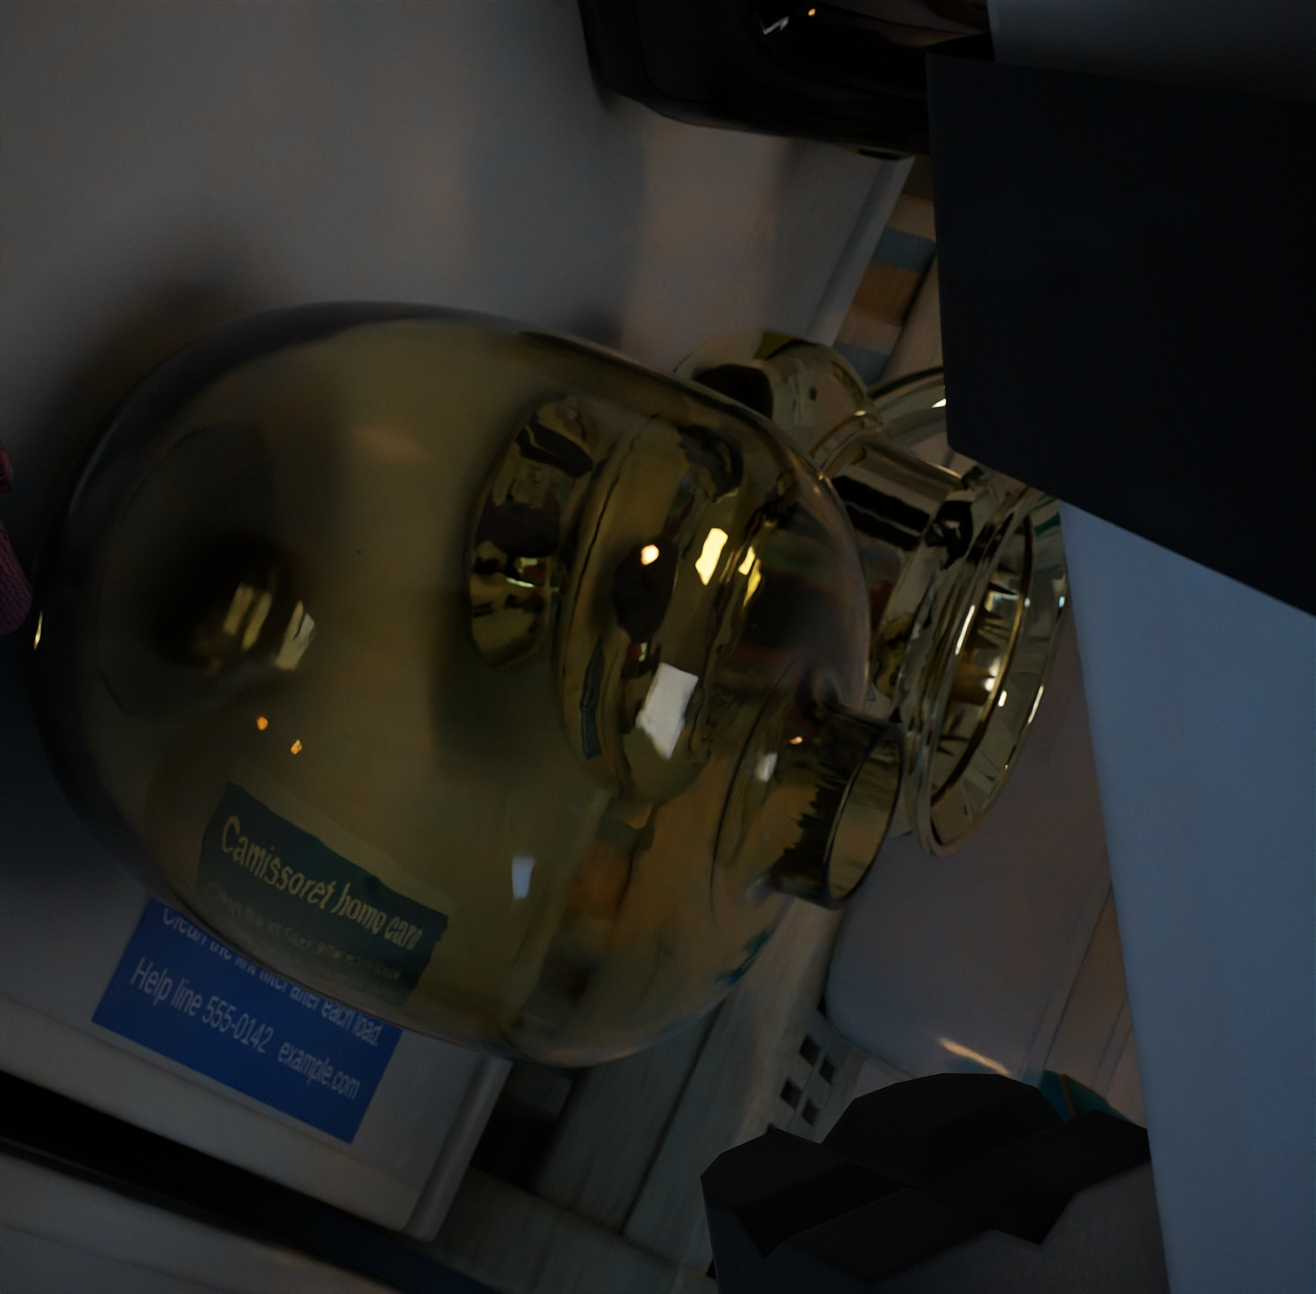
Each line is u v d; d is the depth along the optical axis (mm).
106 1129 706
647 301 510
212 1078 442
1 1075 600
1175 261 55
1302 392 51
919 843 445
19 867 369
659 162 495
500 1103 577
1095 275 59
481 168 431
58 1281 416
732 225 537
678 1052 565
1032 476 64
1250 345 53
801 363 454
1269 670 59
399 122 402
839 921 575
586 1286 548
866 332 622
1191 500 56
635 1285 545
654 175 494
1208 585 60
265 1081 461
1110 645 65
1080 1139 114
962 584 428
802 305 590
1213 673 61
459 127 420
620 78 453
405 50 397
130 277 350
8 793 361
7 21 311
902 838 456
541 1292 550
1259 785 60
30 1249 405
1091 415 60
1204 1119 66
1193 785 63
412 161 409
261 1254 481
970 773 479
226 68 356
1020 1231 109
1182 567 61
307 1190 492
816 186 574
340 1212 569
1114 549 64
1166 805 64
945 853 457
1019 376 64
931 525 433
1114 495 60
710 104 447
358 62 386
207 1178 693
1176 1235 69
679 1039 566
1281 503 53
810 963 564
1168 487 57
